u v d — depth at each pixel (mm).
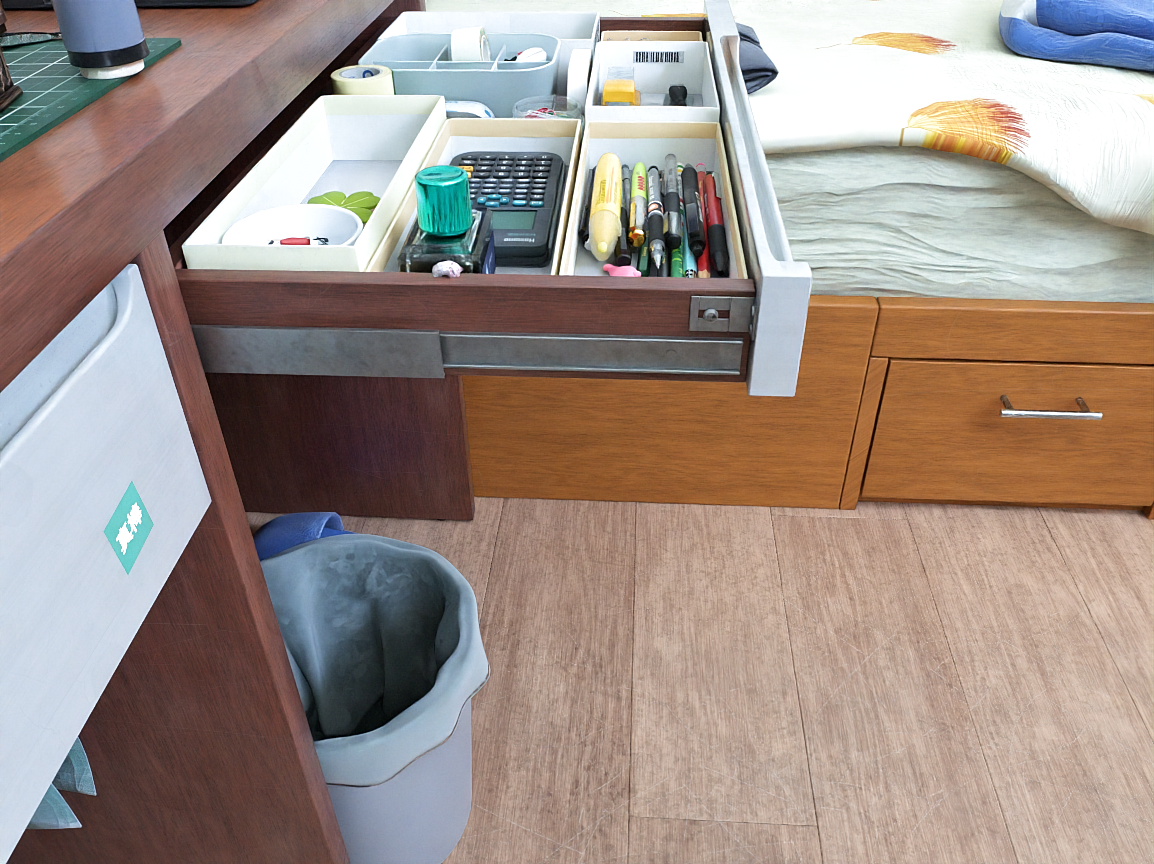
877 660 1115
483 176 636
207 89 473
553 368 475
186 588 543
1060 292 1142
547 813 962
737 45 784
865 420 1240
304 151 645
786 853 923
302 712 642
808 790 978
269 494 1319
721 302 449
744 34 1166
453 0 1565
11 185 372
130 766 660
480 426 1290
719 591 1211
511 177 638
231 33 568
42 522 352
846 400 1224
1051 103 1074
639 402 1248
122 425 406
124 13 469
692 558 1260
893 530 1298
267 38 556
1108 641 1132
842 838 934
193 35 566
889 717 1050
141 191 405
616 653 1131
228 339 473
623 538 1294
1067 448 1244
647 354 470
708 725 1046
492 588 1221
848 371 1197
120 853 735
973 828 940
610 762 1009
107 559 397
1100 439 1232
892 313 1144
